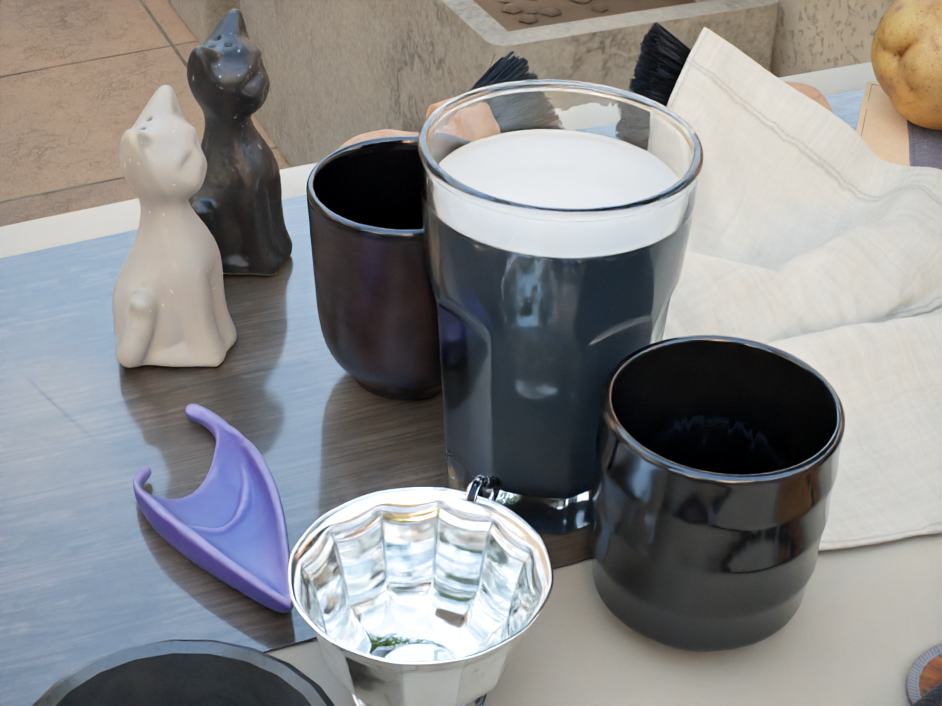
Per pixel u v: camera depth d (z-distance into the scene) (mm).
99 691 494
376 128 1972
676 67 762
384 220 667
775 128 769
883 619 561
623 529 520
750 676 539
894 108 846
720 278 656
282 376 667
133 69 2596
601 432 523
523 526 521
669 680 537
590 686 534
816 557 539
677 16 1682
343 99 2061
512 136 581
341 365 648
